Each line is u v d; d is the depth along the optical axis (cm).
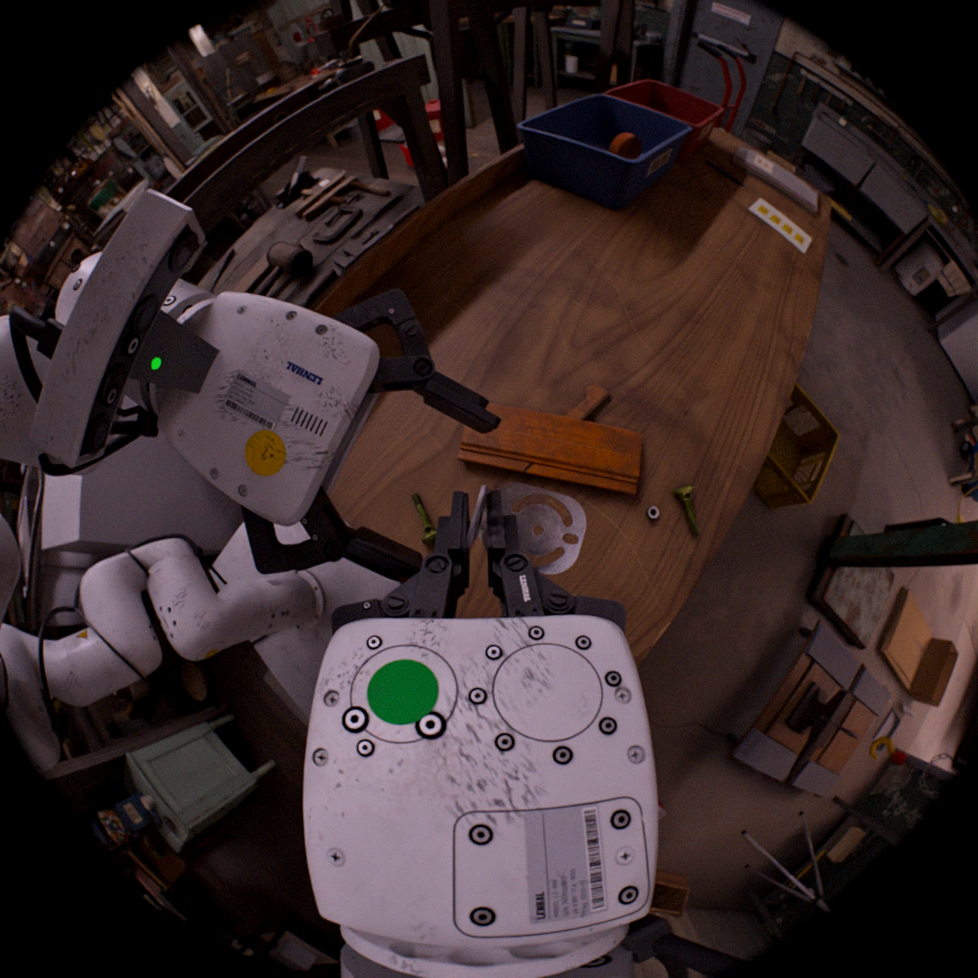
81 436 5.3
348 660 8.9
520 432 45.8
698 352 47.9
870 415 122.9
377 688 8.1
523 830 5.0
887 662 92.8
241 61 155.0
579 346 49.5
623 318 49.9
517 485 19.6
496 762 6.5
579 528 19.4
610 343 49.2
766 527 120.8
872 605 96.8
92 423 5.7
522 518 19.5
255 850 101.4
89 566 97.0
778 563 117.3
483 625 10.2
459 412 16.2
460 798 5.7
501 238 55.1
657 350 48.4
